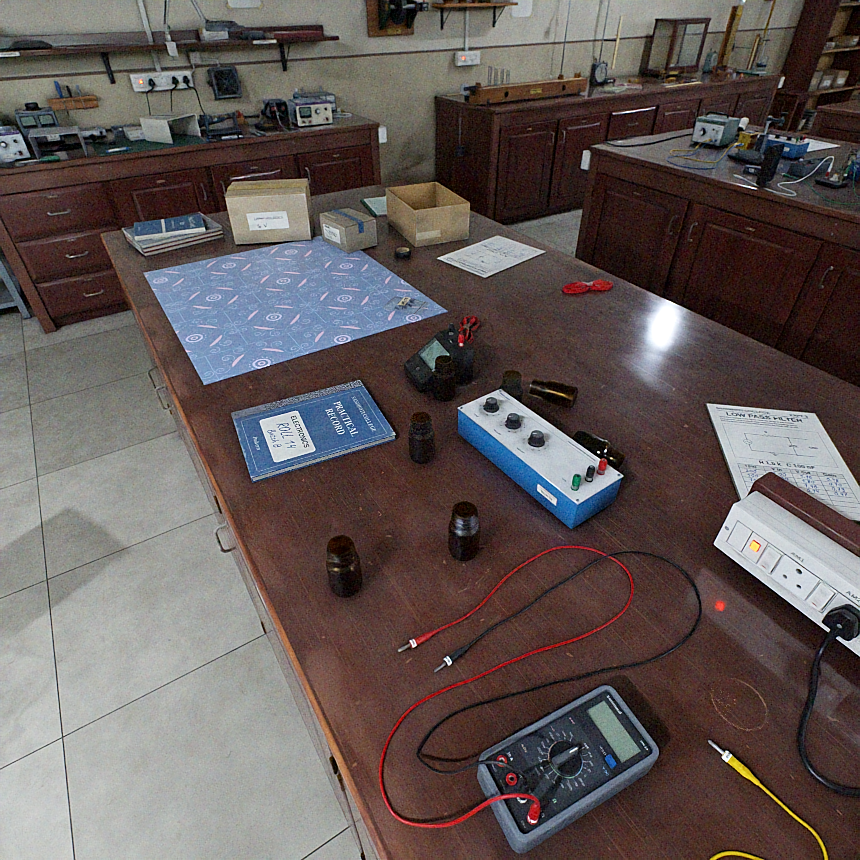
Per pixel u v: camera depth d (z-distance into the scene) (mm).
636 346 1313
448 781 597
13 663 1633
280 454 998
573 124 4344
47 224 2913
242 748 1446
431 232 1813
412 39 4106
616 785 558
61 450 2386
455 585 792
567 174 4585
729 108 5225
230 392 1174
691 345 1316
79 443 2422
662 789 590
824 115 3871
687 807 577
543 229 4515
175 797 1359
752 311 2513
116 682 1586
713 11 5499
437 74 4348
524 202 4499
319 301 1507
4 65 3032
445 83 4422
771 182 2393
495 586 791
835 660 701
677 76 5262
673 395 1156
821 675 686
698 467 983
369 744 627
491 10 4306
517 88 4109
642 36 5202
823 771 602
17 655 1652
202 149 3109
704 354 1283
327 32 3783
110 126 3362
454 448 1027
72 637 1697
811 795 585
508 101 4180
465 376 1182
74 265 3079
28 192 2806
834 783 593
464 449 1025
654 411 1113
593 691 630
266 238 1843
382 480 962
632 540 855
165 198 3142
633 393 1162
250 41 3350
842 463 984
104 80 3291
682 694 669
